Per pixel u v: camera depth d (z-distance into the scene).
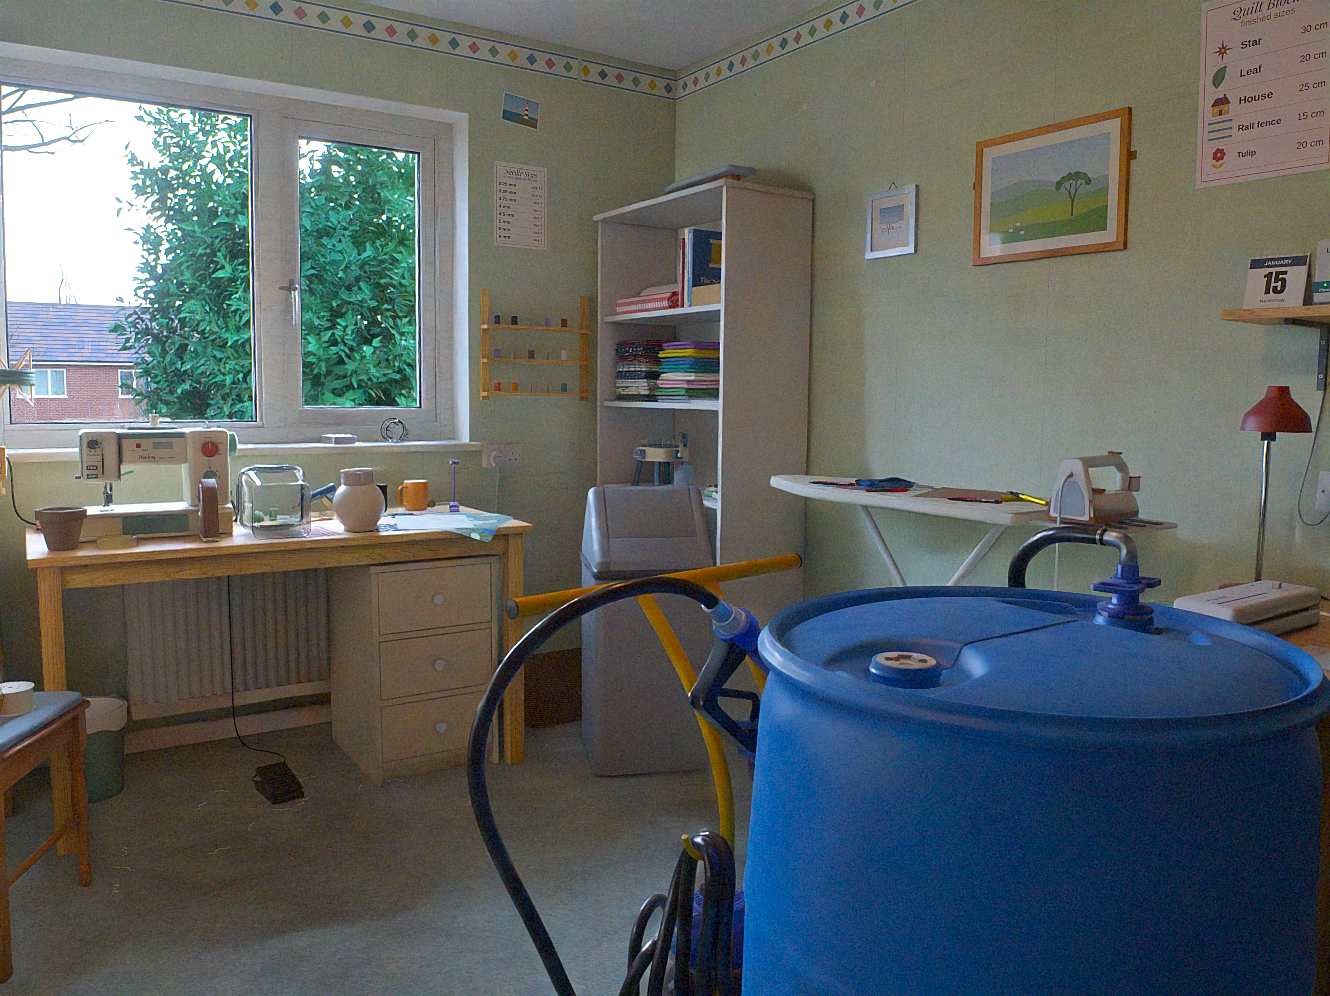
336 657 3.104
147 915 2.082
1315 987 1.600
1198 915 0.696
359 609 2.865
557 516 3.807
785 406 3.286
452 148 3.591
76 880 2.221
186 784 2.798
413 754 2.869
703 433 3.827
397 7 3.267
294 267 3.344
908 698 0.744
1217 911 0.700
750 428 3.212
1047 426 2.592
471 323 3.542
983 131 2.711
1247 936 0.711
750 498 3.238
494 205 3.544
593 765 2.922
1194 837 0.693
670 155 3.942
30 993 1.786
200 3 2.951
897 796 0.750
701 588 1.038
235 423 3.273
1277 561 2.118
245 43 3.035
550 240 3.684
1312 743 0.776
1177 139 2.255
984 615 0.984
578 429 3.823
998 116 2.667
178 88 3.073
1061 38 2.491
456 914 2.129
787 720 0.863
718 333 3.718
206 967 1.898
